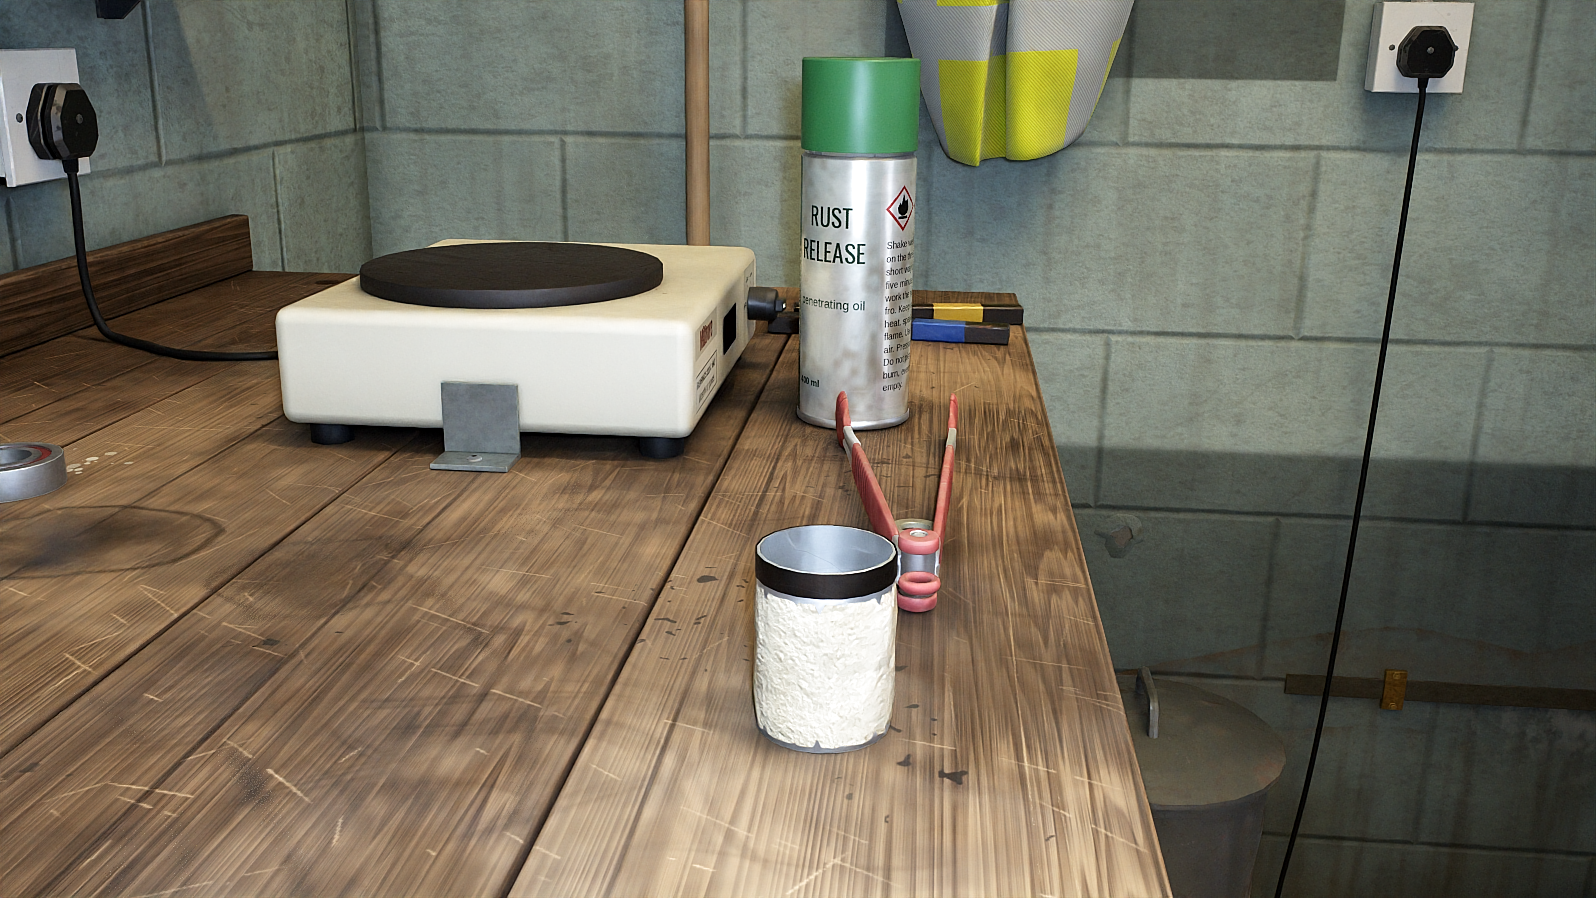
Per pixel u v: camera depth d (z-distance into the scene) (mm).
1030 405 854
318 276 1254
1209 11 1438
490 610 547
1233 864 1417
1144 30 1450
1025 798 418
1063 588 575
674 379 718
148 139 1138
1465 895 1683
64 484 688
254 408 826
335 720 460
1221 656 1630
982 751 445
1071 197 1504
